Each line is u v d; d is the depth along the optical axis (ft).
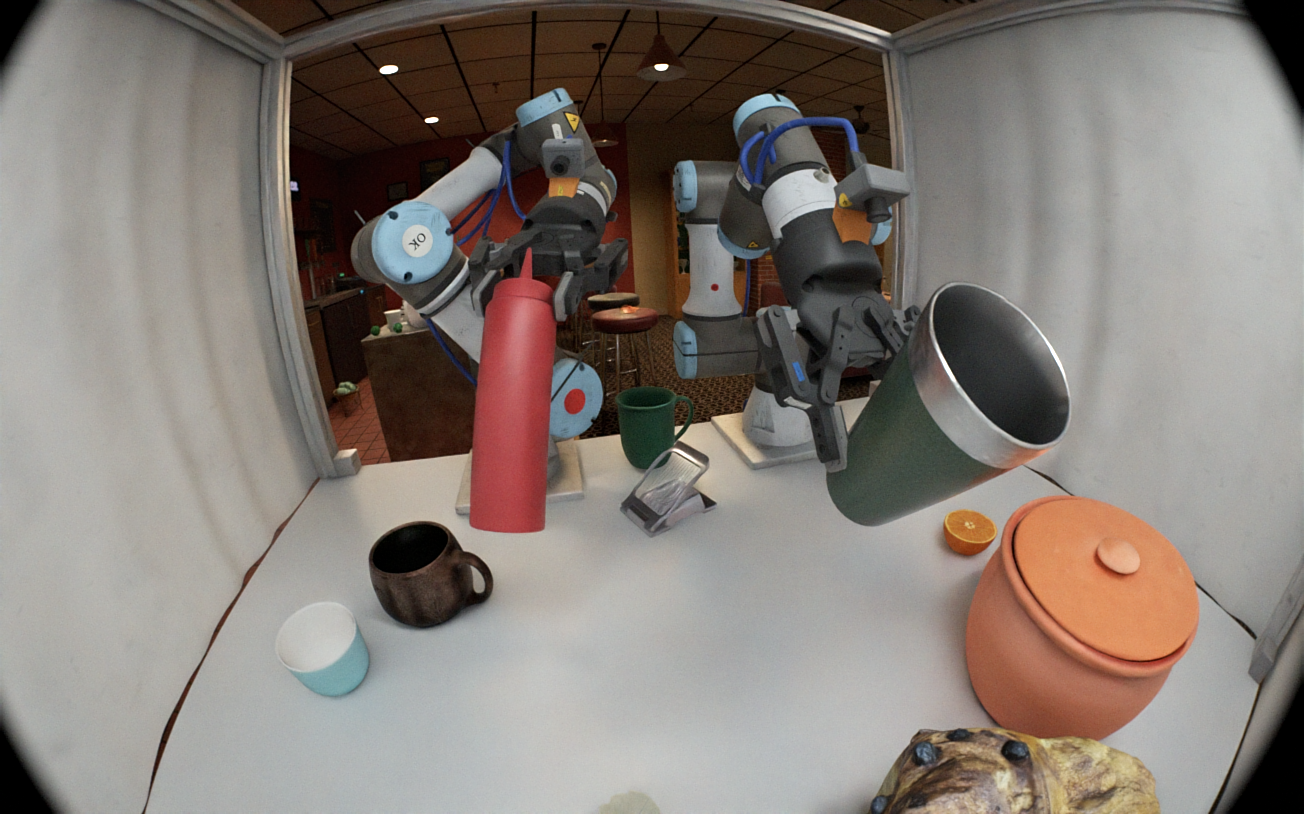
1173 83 0.468
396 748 0.823
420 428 6.365
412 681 1.051
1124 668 0.389
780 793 0.727
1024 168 1.566
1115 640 0.455
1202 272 0.678
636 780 0.803
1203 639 0.451
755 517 1.803
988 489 1.740
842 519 1.721
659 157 18.440
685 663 1.149
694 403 10.343
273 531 1.667
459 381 6.287
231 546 1.317
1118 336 1.222
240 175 1.419
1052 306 1.593
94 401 0.630
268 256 1.738
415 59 7.936
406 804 0.670
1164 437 0.979
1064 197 1.359
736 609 1.336
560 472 2.157
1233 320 0.547
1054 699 0.518
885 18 6.388
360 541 1.685
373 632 1.214
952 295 0.582
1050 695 0.530
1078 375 1.506
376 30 1.530
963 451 0.499
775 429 2.262
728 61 10.353
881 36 1.975
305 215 12.658
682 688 1.066
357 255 1.303
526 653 1.195
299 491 1.959
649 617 1.333
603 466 2.293
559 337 17.655
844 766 0.759
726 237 1.403
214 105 1.080
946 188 2.176
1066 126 1.194
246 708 0.780
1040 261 1.624
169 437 1.019
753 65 10.554
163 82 0.690
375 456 8.425
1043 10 0.932
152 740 0.447
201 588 1.036
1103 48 0.755
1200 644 0.447
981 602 0.864
